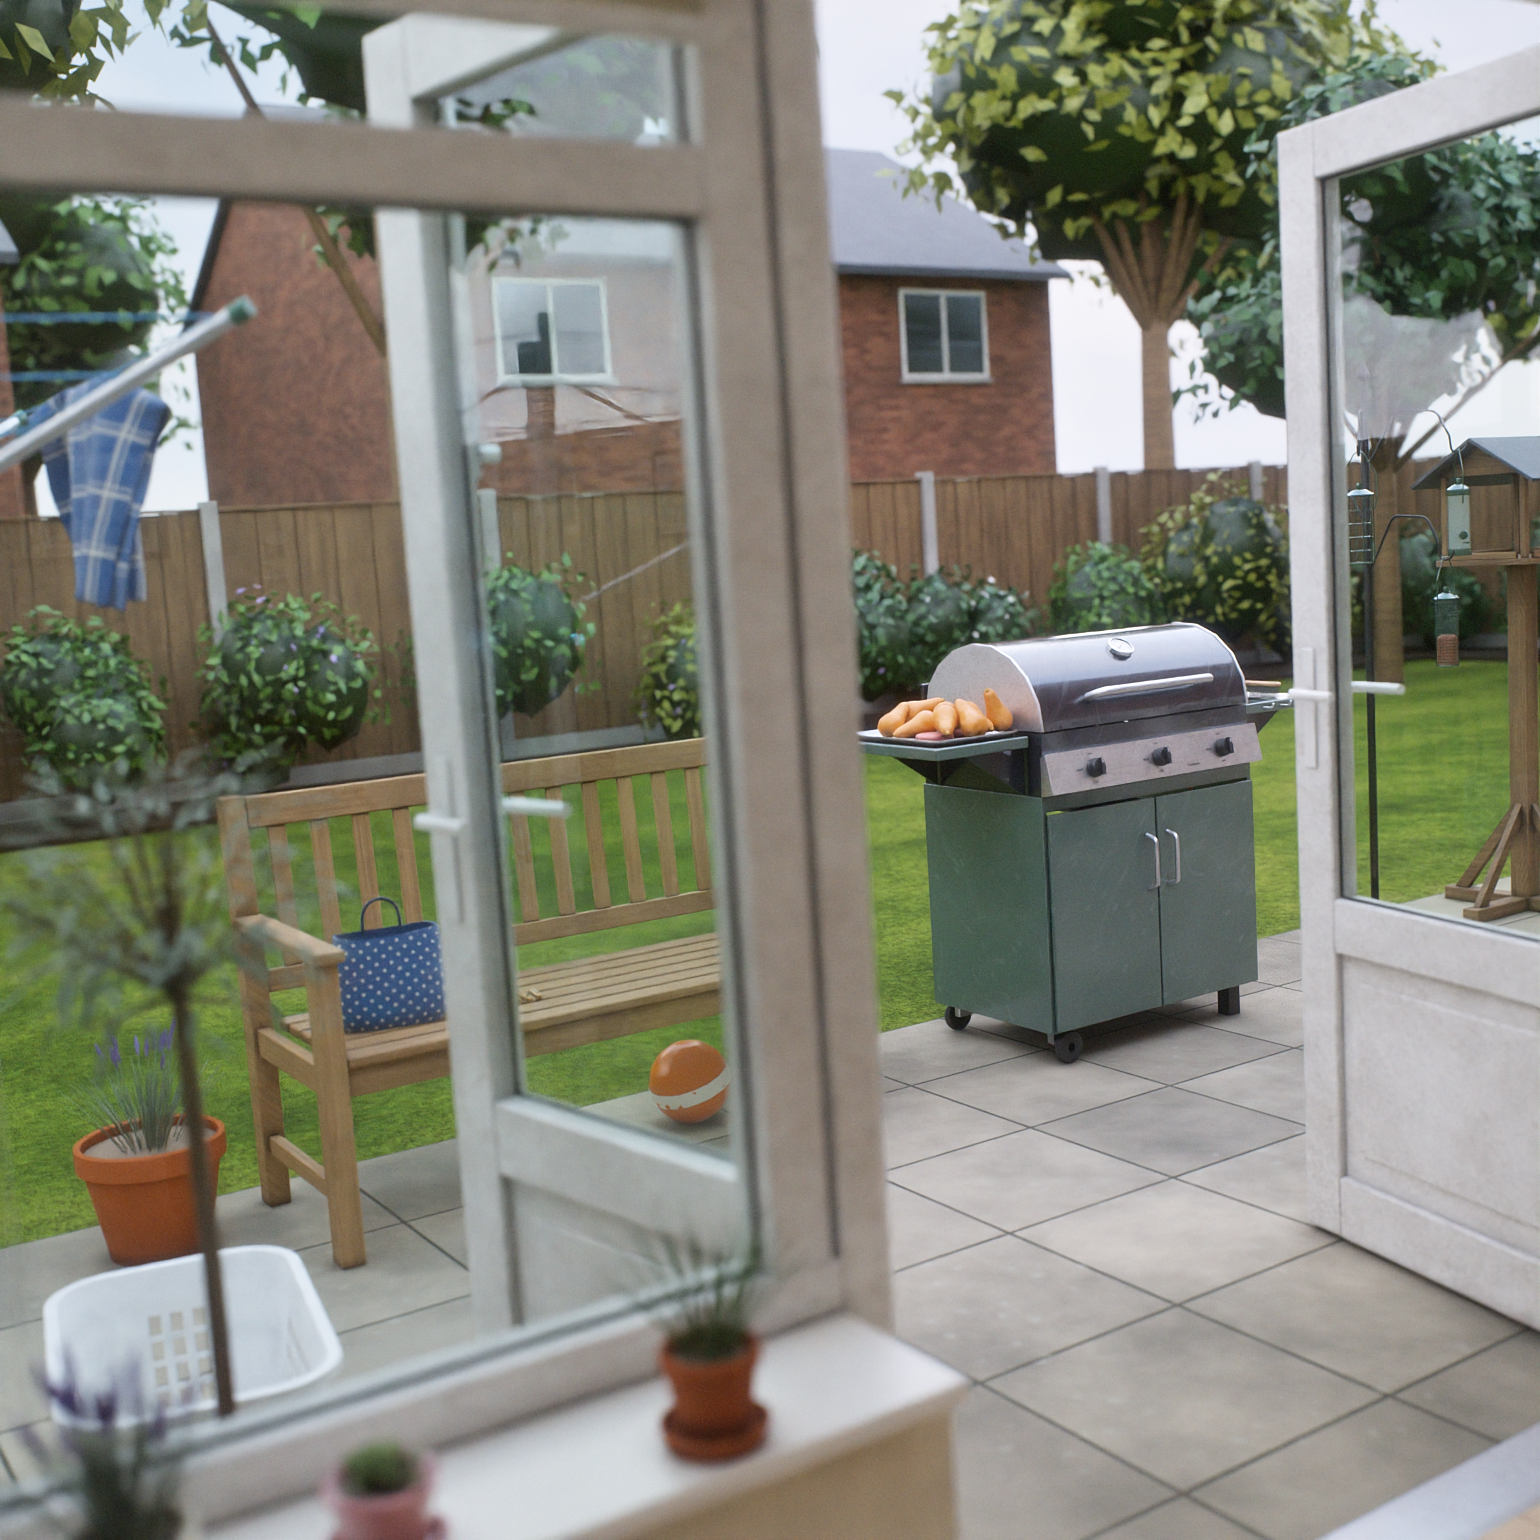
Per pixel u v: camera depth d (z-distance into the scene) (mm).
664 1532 1530
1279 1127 4043
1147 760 4647
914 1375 1660
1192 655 4834
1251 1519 2465
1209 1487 2555
